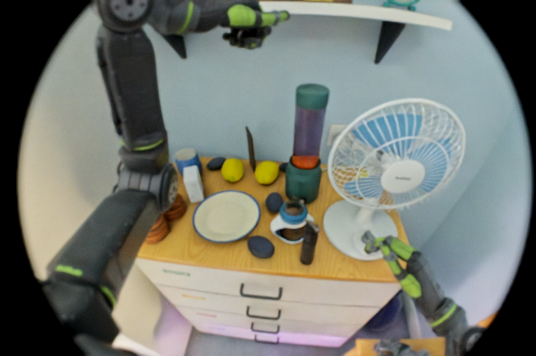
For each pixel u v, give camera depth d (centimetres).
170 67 69.2
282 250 58.7
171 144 90.2
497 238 69.8
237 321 90.8
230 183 78.3
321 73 66.6
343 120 76.1
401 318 124.3
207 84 72.2
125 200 30.3
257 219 64.1
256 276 58.4
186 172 67.8
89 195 52.9
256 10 30.2
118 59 22.2
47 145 40.0
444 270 99.0
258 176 73.9
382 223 61.7
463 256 87.4
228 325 97.4
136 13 19.6
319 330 89.1
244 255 57.6
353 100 71.1
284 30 59.6
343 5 41.3
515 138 63.2
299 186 65.6
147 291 79.7
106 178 58.6
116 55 21.9
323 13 42.7
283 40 61.5
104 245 23.2
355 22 56.3
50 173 41.4
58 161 43.3
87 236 23.6
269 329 94.6
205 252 58.2
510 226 64.1
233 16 27.3
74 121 46.6
